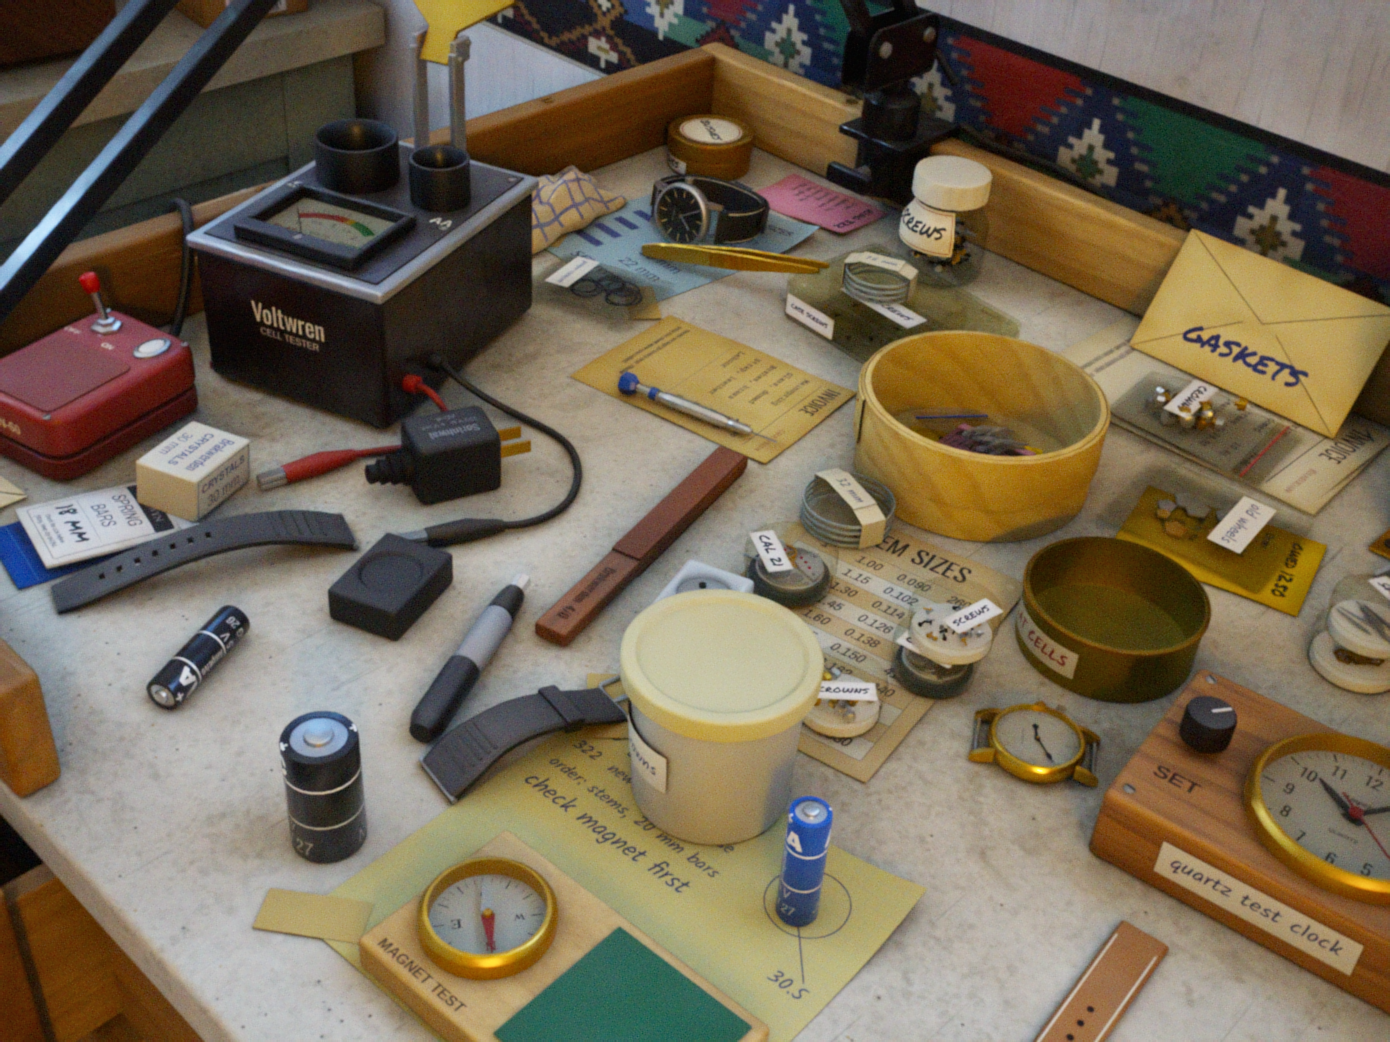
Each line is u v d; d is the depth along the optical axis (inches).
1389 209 32.01
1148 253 34.87
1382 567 28.83
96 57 22.24
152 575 25.84
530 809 22.84
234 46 23.69
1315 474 30.95
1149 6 33.86
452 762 23.03
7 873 27.75
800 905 21.18
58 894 23.71
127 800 22.52
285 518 27.04
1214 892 21.72
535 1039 19.11
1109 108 35.47
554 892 20.97
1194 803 22.05
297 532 26.80
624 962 20.09
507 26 48.62
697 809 22.03
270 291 29.36
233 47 23.69
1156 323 34.15
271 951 20.63
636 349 33.20
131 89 46.99
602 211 37.92
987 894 22.15
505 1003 19.55
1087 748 24.60
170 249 32.05
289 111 52.12
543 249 36.55
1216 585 27.99
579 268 35.16
